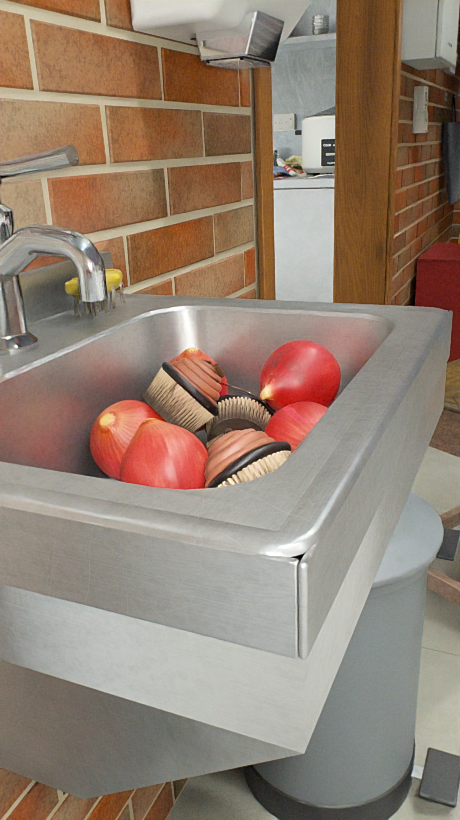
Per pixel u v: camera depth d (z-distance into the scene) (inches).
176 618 11.91
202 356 25.68
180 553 11.36
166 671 12.57
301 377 23.59
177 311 27.86
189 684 12.45
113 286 27.57
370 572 15.95
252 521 11.63
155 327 27.48
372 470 14.43
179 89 35.40
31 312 25.94
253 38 31.94
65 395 22.58
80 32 27.74
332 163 129.56
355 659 37.61
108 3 29.17
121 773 15.95
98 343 24.18
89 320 26.26
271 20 32.89
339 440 14.63
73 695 14.17
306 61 147.02
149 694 12.97
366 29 78.66
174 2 29.35
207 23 30.31
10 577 13.30
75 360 23.03
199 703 12.51
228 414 24.02
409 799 44.49
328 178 126.19
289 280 135.73
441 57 80.75
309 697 11.82
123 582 12.12
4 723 16.89
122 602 12.30
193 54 36.49
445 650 57.27
